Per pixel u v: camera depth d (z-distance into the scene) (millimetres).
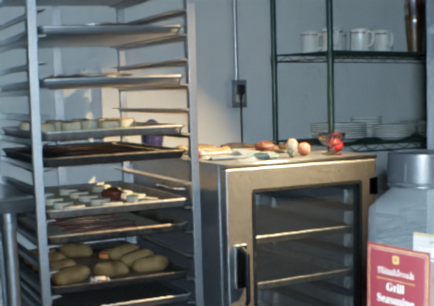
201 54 3382
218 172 2610
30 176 3111
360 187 2829
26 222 2863
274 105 3525
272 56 3489
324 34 3240
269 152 2695
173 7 3293
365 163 2828
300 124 3657
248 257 2582
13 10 2987
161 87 2746
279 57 3559
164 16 2666
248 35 3473
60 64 3021
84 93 3168
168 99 3340
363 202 2847
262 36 3506
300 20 3584
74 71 3136
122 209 2527
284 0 3532
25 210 2327
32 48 2310
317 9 3618
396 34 3845
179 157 2595
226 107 3471
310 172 2723
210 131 3451
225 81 3452
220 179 2615
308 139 3590
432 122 858
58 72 3022
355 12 3717
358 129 3318
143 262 2712
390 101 3879
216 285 2702
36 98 2337
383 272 754
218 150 2987
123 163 3170
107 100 3217
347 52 3164
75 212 2458
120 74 2527
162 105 3331
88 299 2659
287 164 2705
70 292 2491
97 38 2583
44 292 2429
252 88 3517
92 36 2482
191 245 2838
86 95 3173
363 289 2899
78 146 3038
